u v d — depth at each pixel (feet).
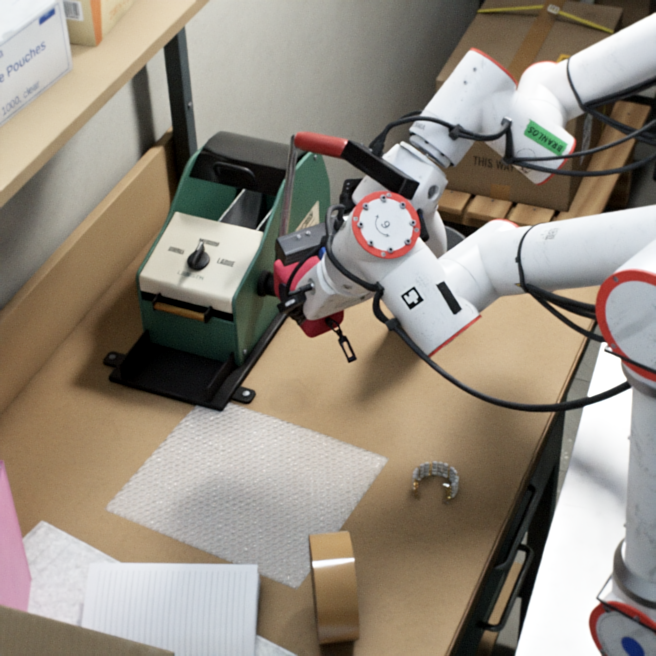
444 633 5.830
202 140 8.483
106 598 5.799
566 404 4.835
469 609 5.943
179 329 7.056
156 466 6.579
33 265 7.031
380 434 6.717
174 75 7.604
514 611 9.527
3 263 6.774
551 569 5.956
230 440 6.713
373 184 6.319
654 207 4.858
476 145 11.242
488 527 6.259
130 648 4.457
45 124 5.042
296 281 6.275
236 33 8.577
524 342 7.190
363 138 11.172
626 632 5.015
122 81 5.326
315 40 9.773
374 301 5.356
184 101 7.691
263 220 7.315
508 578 8.900
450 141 6.198
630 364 4.338
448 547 6.178
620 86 6.343
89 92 5.201
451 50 12.847
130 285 7.627
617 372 6.870
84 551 6.206
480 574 6.063
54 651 4.540
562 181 11.156
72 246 7.144
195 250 6.903
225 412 6.859
